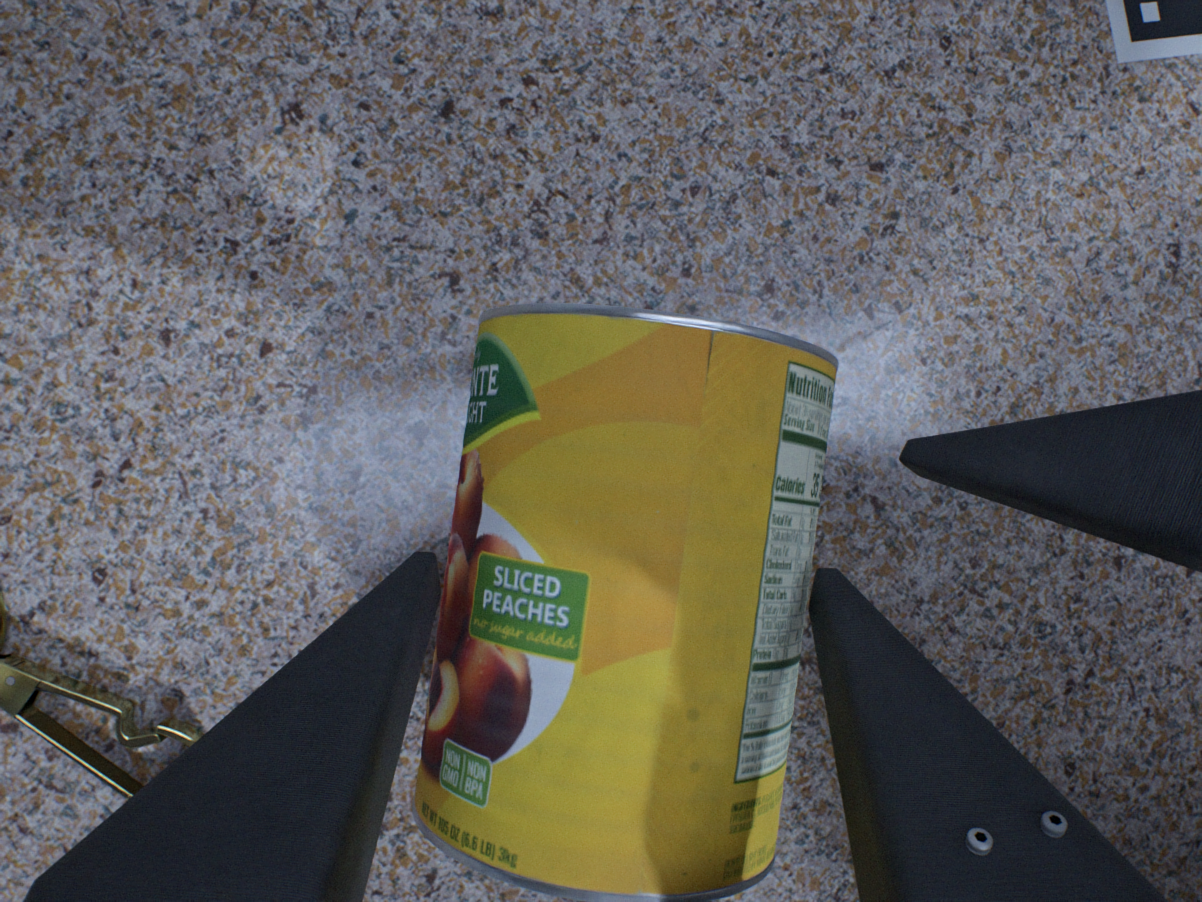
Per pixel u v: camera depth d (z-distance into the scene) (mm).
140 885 112
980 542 245
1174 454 128
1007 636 246
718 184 236
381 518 223
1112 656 250
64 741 206
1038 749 247
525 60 229
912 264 243
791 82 239
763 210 238
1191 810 253
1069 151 251
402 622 155
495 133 228
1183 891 253
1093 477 135
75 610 212
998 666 245
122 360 215
